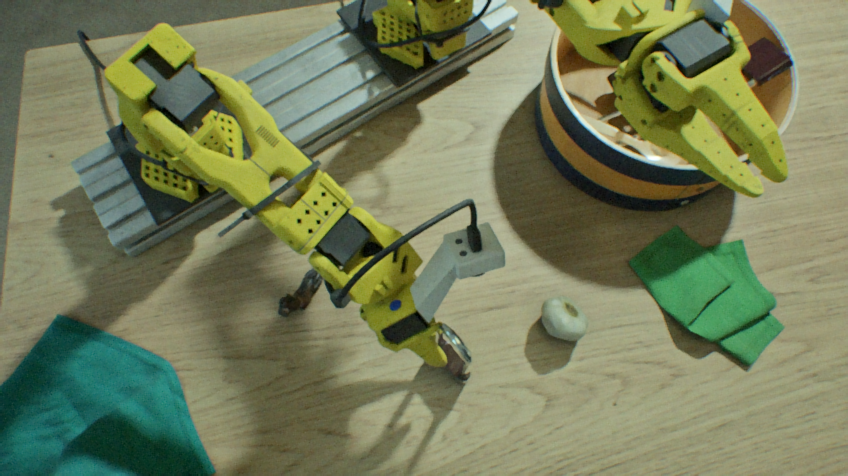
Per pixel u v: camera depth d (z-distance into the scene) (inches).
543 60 25.35
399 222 22.41
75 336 20.74
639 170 19.33
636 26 11.24
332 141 23.76
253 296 21.31
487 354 20.39
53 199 22.96
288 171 13.48
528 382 20.00
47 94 24.94
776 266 21.54
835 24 25.95
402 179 23.14
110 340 20.64
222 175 12.76
